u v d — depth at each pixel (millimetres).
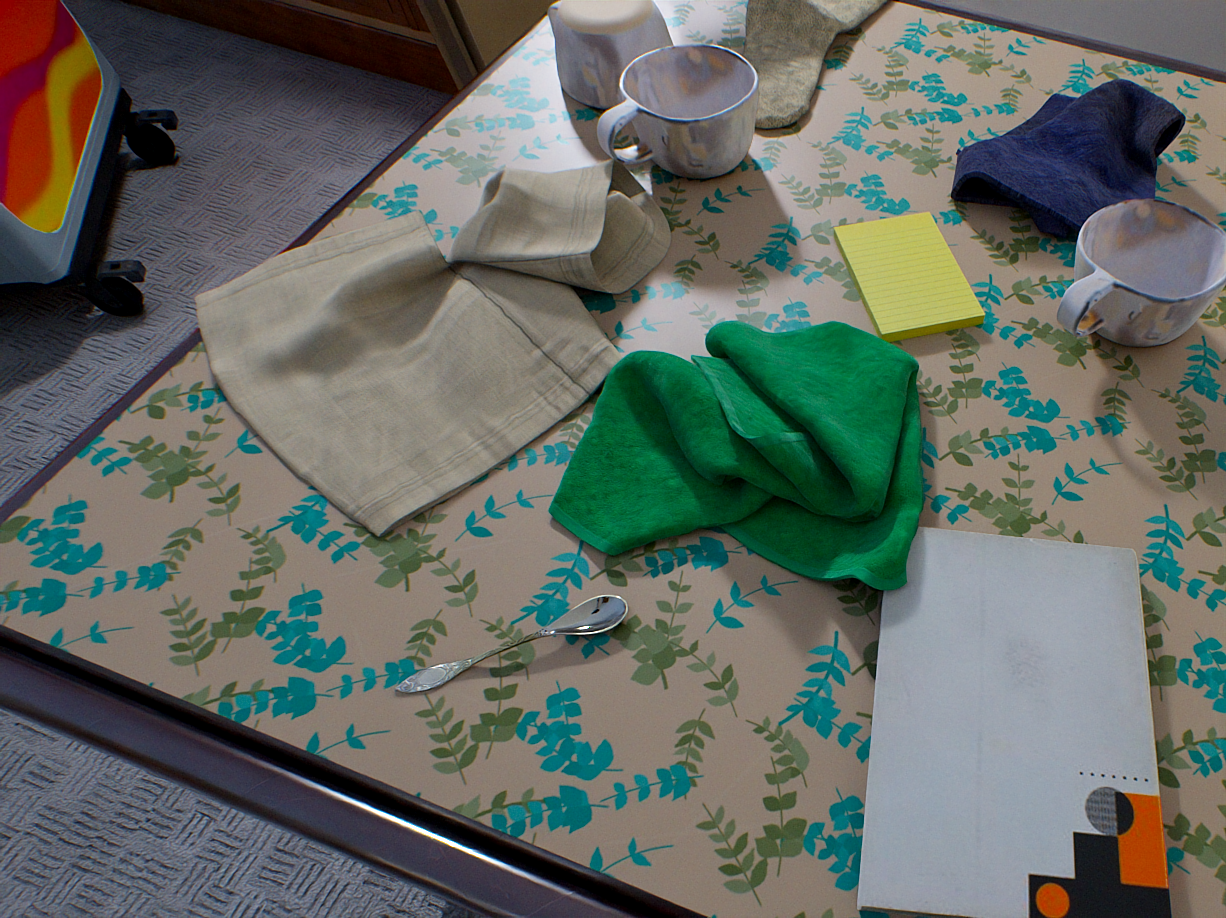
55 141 1424
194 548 433
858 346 502
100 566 425
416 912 1057
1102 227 531
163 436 467
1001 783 378
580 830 373
